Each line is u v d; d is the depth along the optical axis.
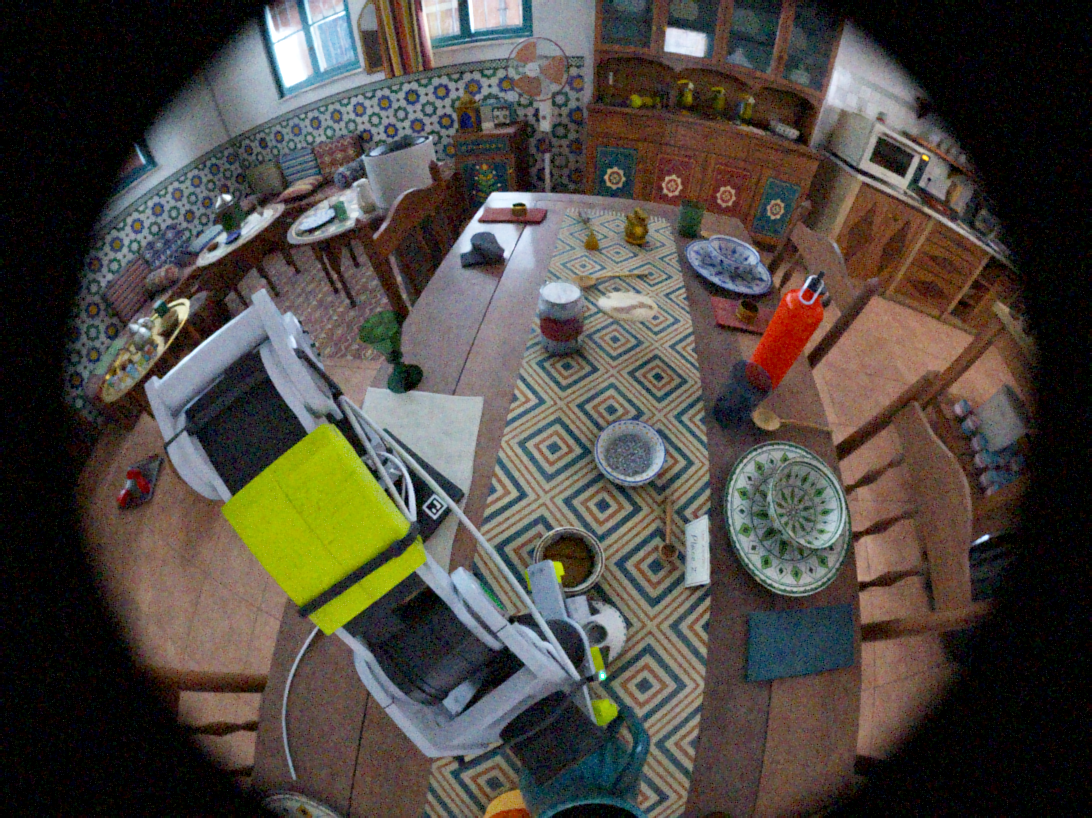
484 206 0.985
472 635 0.141
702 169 1.829
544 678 0.141
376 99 1.910
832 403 1.431
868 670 0.739
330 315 1.852
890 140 1.122
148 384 0.092
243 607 0.924
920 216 1.367
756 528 0.421
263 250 2.470
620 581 0.401
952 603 0.234
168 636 0.768
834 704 0.267
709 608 0.372
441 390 0.574
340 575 0.126
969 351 0.954
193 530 1.076
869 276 1.924
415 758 0.268
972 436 1.044
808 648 0.317
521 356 0.613
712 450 0.502
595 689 0.325
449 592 0.149
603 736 0.148
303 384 0.124
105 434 1.376
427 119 2.089
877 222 1.570
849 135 1.359
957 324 1.880
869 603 0.888
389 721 0.293
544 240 0.841
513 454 0.505
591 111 1.654
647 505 0.457
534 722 0.152
